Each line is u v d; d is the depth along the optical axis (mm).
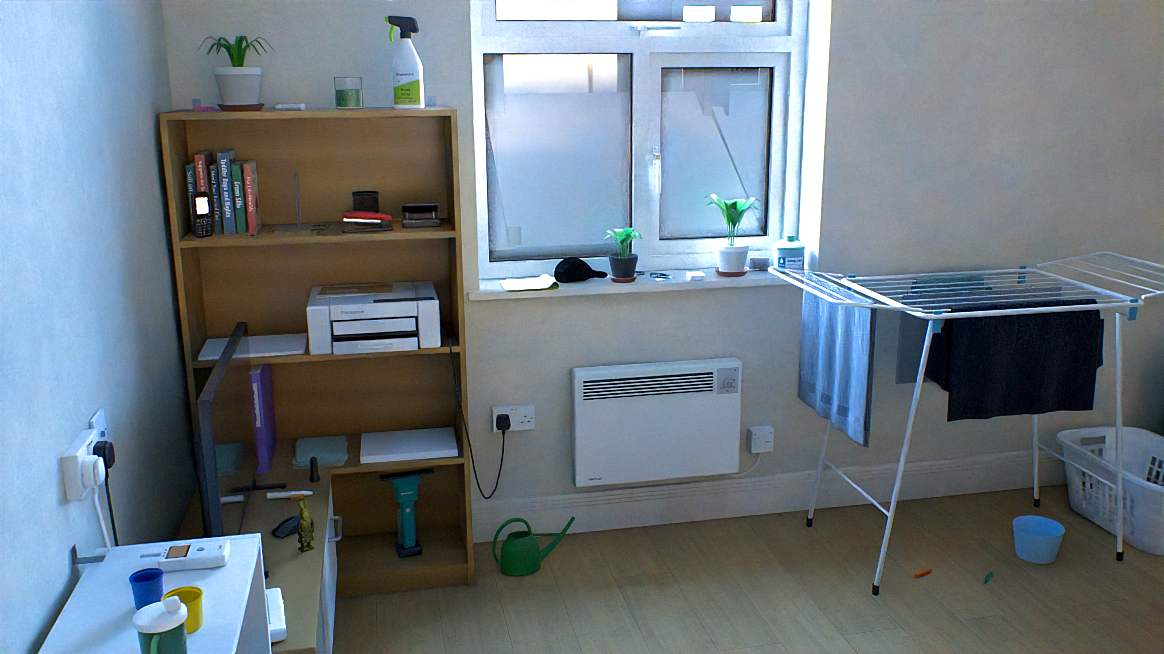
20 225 1664
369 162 3135
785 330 3605
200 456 2285
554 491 3567
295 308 3195
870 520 3688
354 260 3198
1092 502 3640
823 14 3412
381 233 2922
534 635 2951
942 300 3249
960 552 3440
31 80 1760
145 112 2644
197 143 3019
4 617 1500
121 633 1605
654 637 2937
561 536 3352
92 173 2110
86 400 1975
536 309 3394
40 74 1811
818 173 3521
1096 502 3819
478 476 3494
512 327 3392
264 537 2580
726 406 3534
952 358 3037
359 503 3394
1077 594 3161
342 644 2911
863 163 3514
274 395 3248
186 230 2915
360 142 3115
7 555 1526
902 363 3275
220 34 2990
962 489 3904
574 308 3421
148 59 2718
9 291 1597
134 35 2569
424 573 3207
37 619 1637
